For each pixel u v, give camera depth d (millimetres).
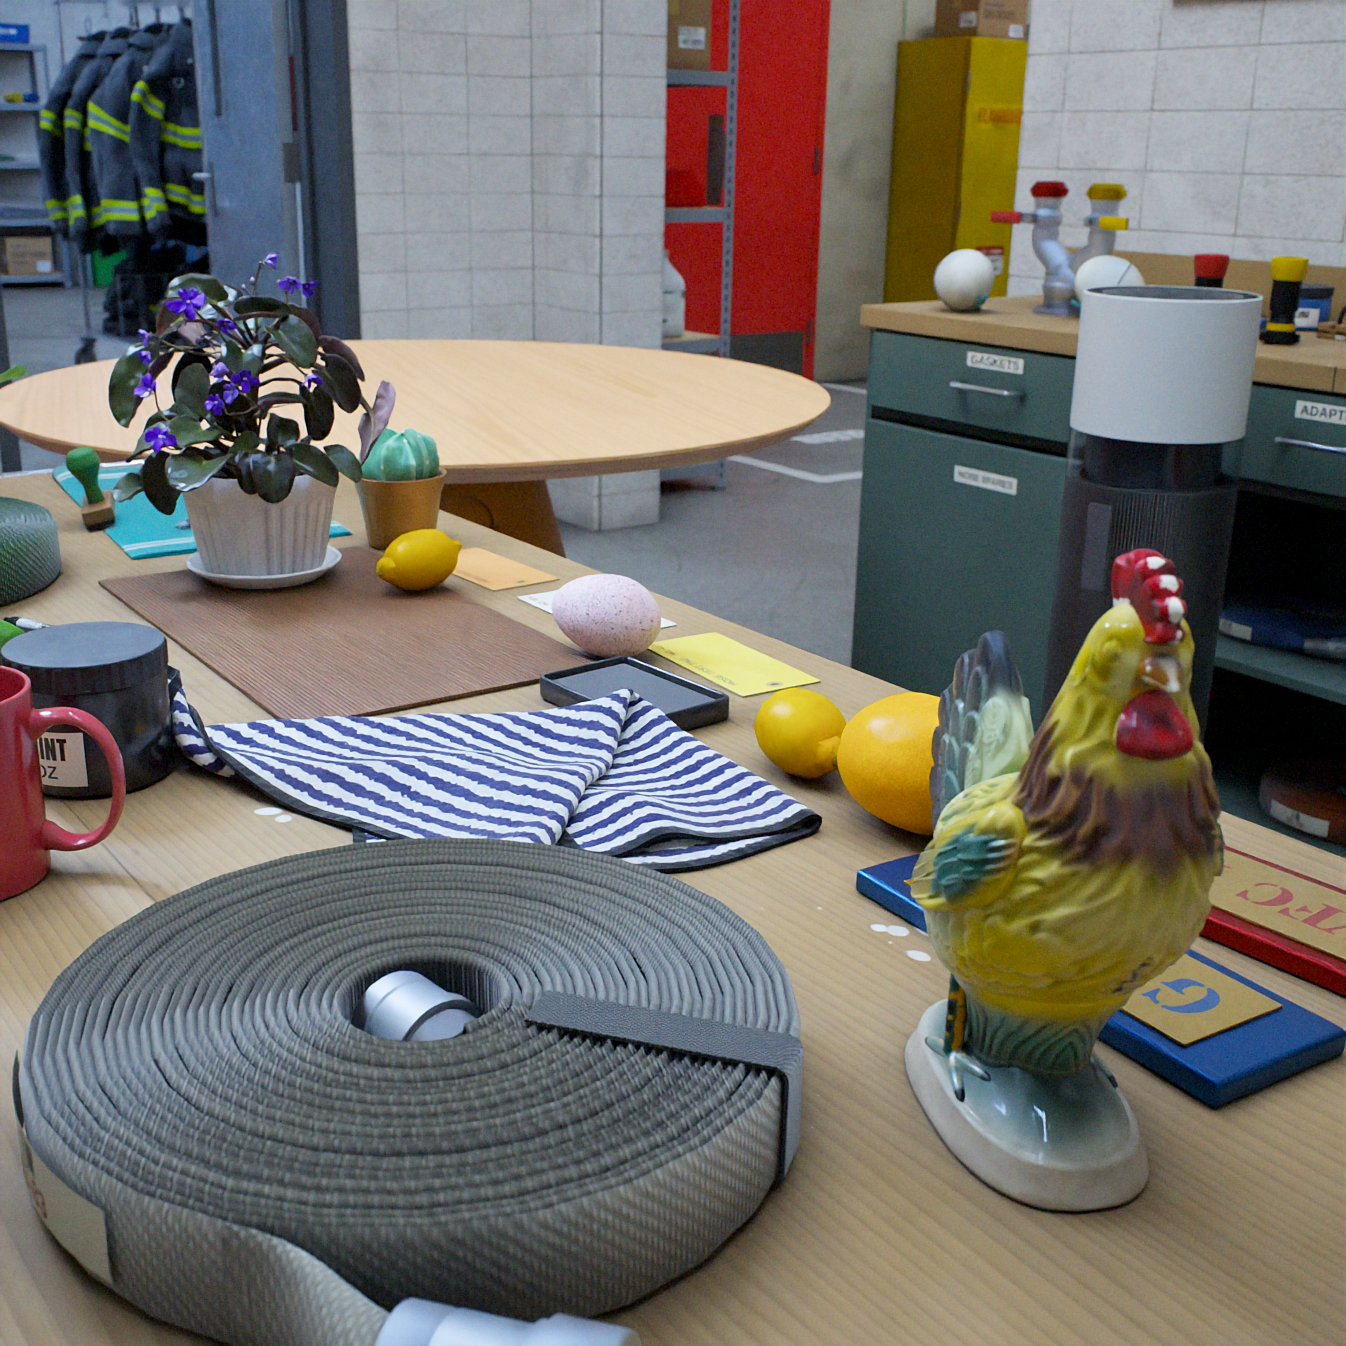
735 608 4155
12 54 12314
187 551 1401
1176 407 2149
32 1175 521
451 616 1214
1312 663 2533
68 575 1324
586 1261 484
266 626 1182
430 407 2490
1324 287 2697
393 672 1084
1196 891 495
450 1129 510
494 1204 476
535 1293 478
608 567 4538
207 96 5359
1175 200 3068
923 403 2969
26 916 746
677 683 1046
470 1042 563
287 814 862
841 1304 504
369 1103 528
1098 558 2254
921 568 3050
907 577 3085
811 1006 678
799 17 7470
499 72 4727
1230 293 2239
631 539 4863
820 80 7639
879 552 3137
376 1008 597
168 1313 484
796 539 4894
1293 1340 491
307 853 705
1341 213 2802
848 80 7753
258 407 1262
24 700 754
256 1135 509
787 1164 557
